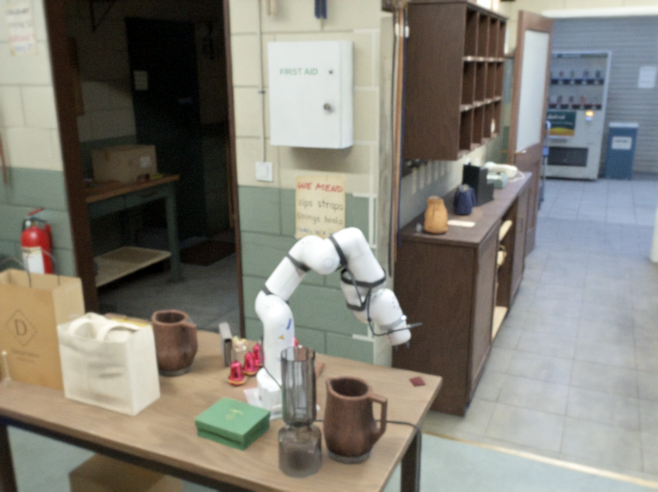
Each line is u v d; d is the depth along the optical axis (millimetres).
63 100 3297
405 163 2930
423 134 2834
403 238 2928
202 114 6051
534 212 5623
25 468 2689
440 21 2677
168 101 5710
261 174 2861
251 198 2935
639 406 3138
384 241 2828
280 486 1389
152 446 1540
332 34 2568
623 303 4490
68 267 3559
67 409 1710
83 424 1637
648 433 2907
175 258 4973
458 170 4106
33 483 2591
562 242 6043
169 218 4893
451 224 3098
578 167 9156
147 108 5435
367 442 1448
